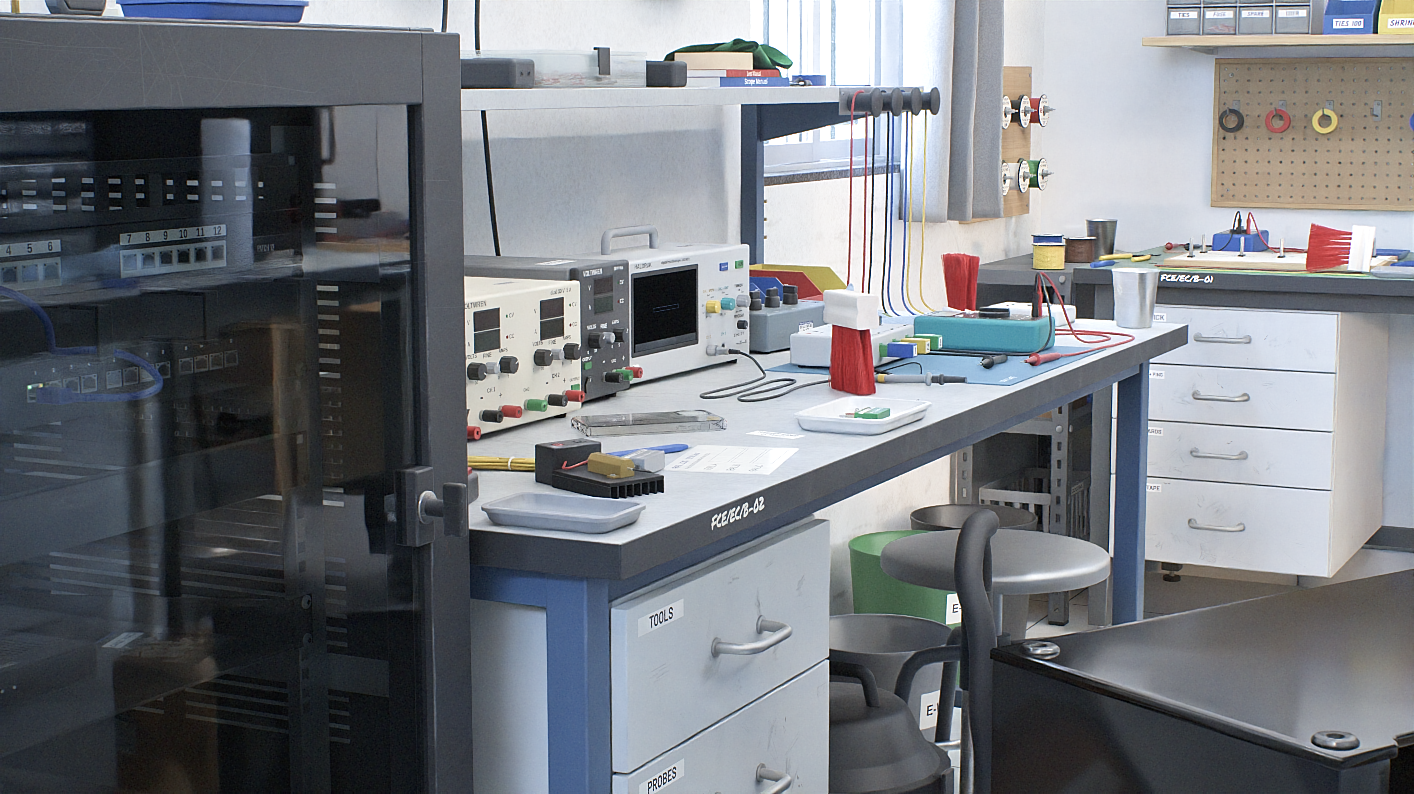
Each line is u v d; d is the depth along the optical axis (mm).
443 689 1763
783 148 3994
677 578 1989
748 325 2915
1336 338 4209
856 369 2609
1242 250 4507
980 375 2769
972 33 4240
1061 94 5083
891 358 2872
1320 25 4703
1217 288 4260
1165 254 4715
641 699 1901
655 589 1942
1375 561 4886
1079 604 4803
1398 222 4784
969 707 2460
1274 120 4860
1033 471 4950
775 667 2150
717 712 2038
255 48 1503
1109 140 5046
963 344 3025
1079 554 2959
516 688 1923
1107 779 2185
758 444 2259
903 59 4474
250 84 1500
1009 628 4288
